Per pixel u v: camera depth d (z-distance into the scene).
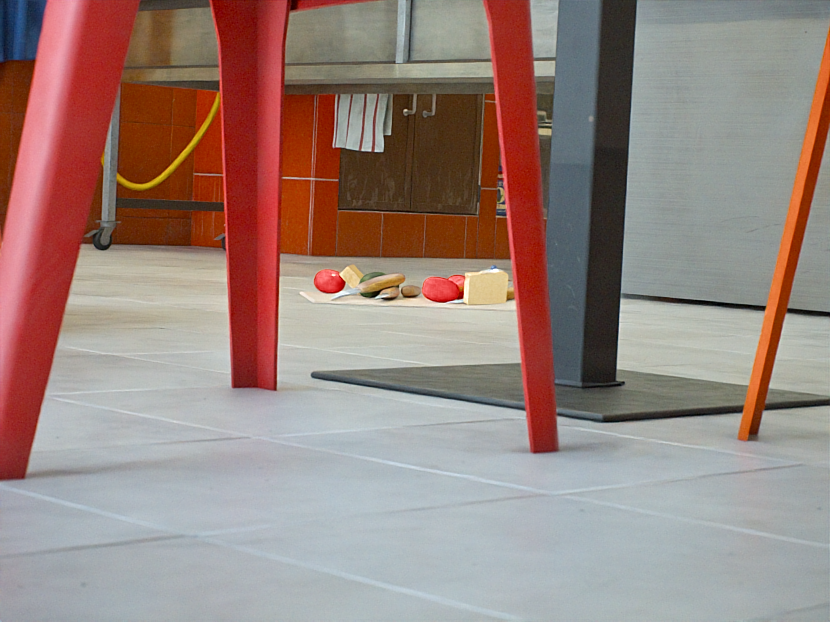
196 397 1.862
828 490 1.441
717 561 1.127
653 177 4.219
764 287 4.012
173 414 1.716
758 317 3.779
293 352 2.432
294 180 6.076
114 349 2.346
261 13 1.909
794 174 3.958
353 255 6.155
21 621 0.888
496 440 1.645
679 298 4.418
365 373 2.110
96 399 1.803
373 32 4.871
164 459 1.432
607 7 2.048
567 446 1.628
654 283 4.218
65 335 2.521
